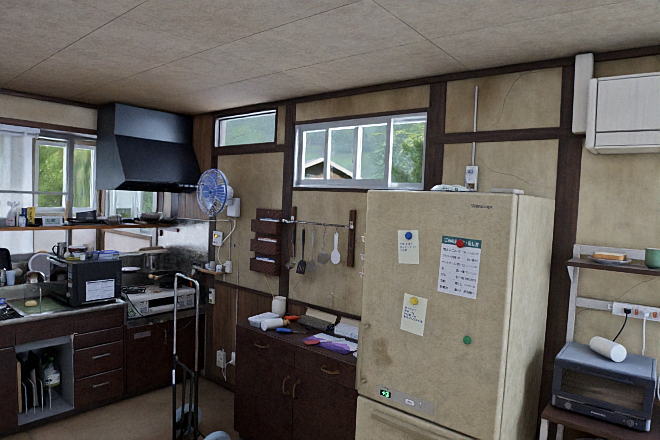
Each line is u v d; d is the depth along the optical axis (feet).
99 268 10.496
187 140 13.103
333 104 9.663
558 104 6.724
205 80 9.033
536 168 6.955
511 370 5.267
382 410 5.997
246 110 11.500
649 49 5.872
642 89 5.450
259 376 9.070
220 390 12.154
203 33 6.354
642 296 6.024
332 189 9.687
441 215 5.415
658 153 5.885
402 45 6.526
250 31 6.221
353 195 9.333
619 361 5.348
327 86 9.152
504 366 5.004
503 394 5.141
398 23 5.714
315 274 10.053
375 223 6.049
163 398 11.457
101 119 11.872
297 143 10.454
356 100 9.256
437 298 5.458
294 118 10.418
